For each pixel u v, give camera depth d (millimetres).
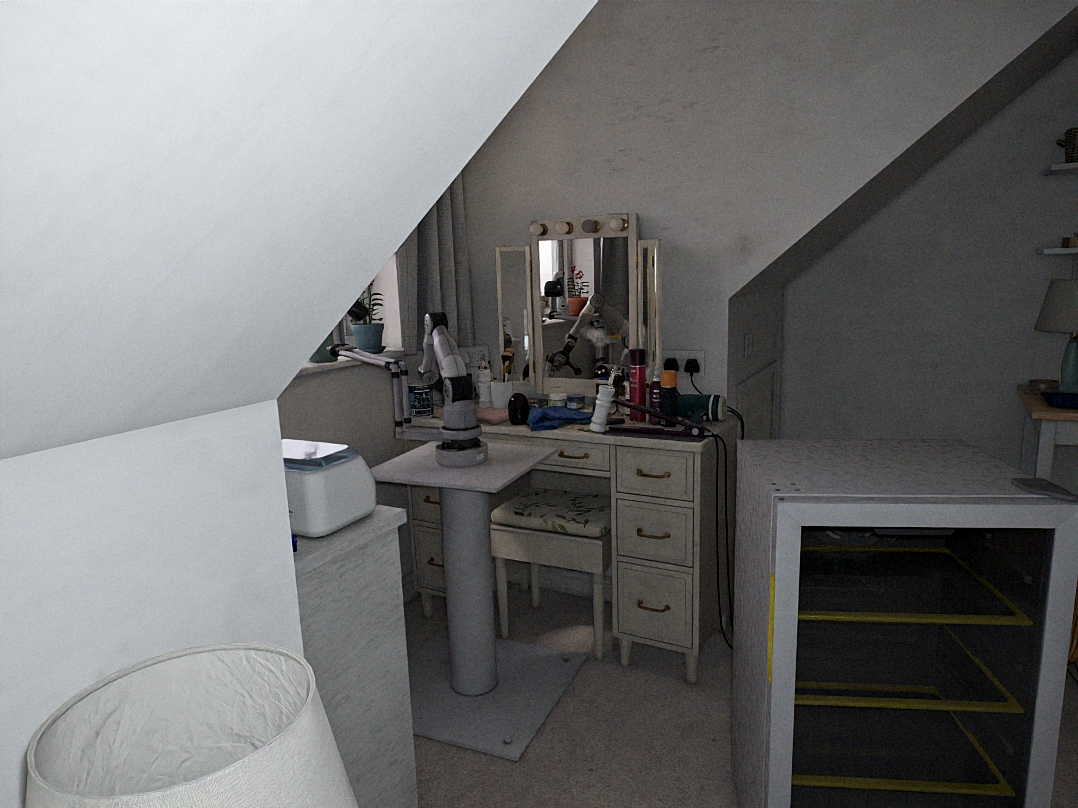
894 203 2897
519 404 2312
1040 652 1227
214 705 589
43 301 426
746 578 1552
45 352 466
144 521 638
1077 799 1691
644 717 2049
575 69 2447
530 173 2598
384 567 1252
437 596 2848
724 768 1833
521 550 2388
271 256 534
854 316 3045
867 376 3063
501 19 471
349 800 520
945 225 2828
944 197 2812
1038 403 2439
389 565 1263
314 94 423
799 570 1243
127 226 418
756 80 2183
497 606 2747
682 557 2112
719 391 2414
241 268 523
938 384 2941
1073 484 2784
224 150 415
